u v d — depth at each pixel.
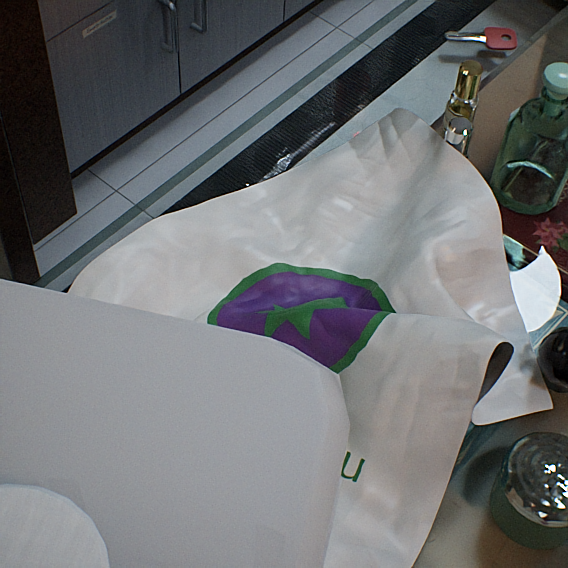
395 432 0.496
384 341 0.496
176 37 1.661
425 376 0.484
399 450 0.499
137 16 1.610
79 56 1.556
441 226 0.562
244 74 1.961
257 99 1.921
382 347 0.495
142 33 1.644
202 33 1.722
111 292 0.542
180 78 1.800
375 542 0.482
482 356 0.469
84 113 1.643
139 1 1.593
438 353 0.480
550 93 0.568
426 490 0.498
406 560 0.483
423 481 0.498
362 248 0.597
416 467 0.498
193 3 1.704
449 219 0.567
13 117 1.474
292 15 1.973
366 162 0.621
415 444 0.494
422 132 0.613
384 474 0.507
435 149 0.603
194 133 1.861
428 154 0.607
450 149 0.592
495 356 0.500
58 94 1.567
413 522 0.498
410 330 0.492
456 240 0.557
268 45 2.014
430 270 0.541
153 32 1.664
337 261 0.593
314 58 1.997
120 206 1.749
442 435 0.489
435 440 0.491
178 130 1.863
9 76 1.420
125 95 1.702
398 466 0.502
